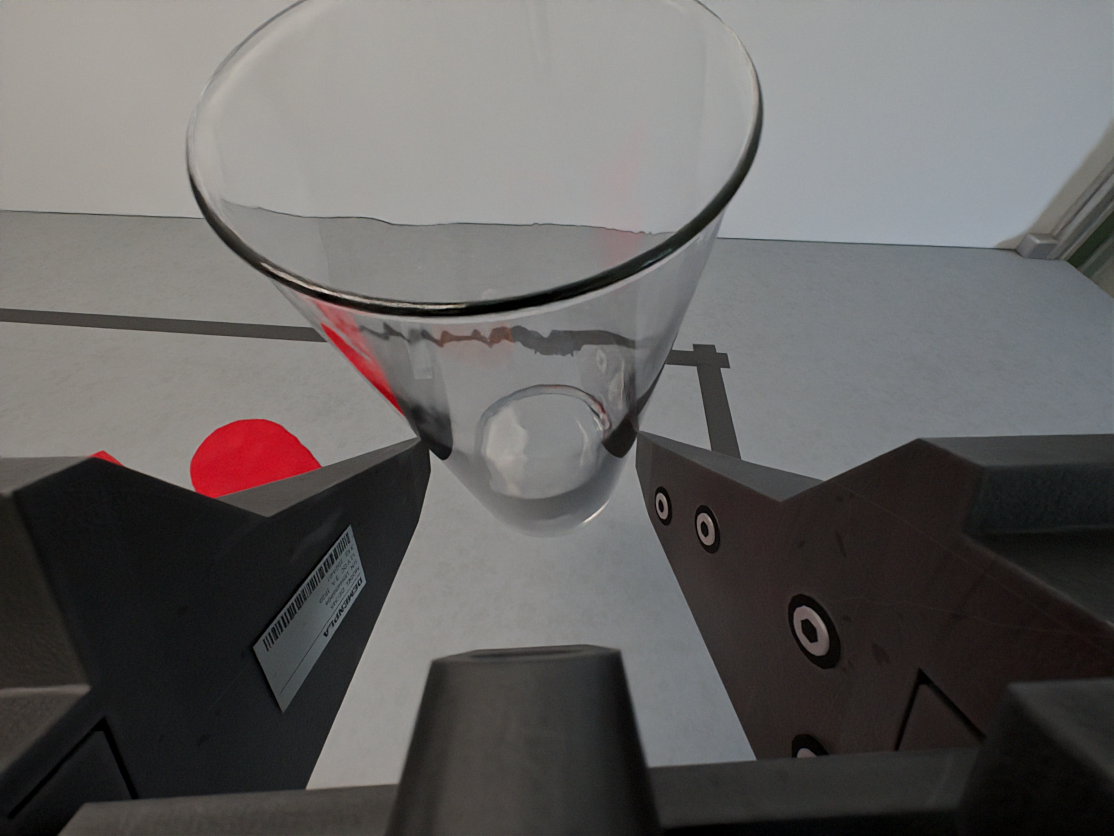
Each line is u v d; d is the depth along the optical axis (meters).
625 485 0.266
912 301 0.387
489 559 0.236
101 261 0.446
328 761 0.180
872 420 0.298
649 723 0.187
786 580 0.058
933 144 0.385
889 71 0.352
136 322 0.377
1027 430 0.291
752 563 0.065
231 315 0.383
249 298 0.400
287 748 0.059
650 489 0.101
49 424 0.302
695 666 0.202
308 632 0.062
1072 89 0.349
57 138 0.456
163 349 0.354
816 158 0.402
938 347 0.346
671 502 0.091
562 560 0.235
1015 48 0.335
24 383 0.329
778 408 0.306
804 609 0.054
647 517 0.251
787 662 0.059
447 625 0.214
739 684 0.070
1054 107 0.358
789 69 0.357
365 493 0.077
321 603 0.065
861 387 0.318
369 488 0.078
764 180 0.420
